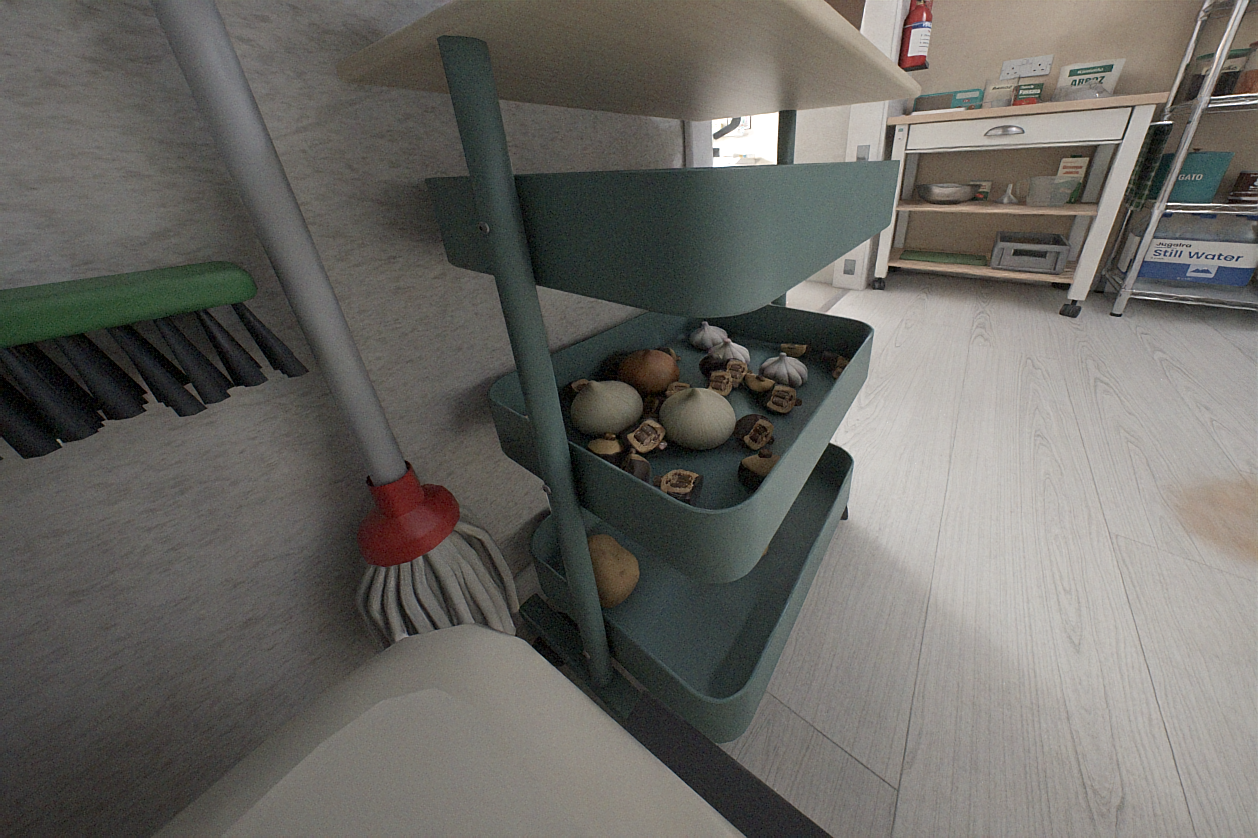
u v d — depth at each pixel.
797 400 0.433
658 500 0.254
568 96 0.344
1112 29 1.403
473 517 0.379
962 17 1.613
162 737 0.273
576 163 0.452
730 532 0.244
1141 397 0.931
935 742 0.394
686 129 0.587
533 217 0.230
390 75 0.251
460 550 0.323
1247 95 1.089
